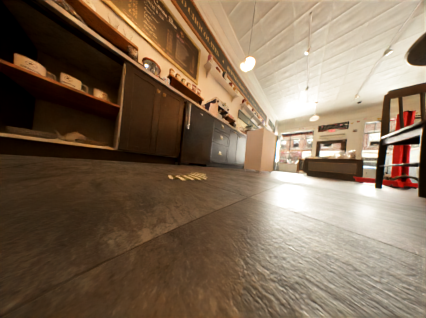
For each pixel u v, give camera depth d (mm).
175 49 1880
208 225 115
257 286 64
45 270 67
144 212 129
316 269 82
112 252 77
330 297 67
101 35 1277
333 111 6071
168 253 78
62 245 82
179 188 250
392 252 120
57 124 1080
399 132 856
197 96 2074
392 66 3740
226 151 2138
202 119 1553
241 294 60
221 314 52
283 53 3325
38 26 839
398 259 111
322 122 6688
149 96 1080
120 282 60
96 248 79
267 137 1615
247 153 1722
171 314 51
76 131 1040
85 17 1164
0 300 57
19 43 853
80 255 74
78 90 796
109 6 1325
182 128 1353
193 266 70
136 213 126
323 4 2485
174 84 1830
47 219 109
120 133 926
